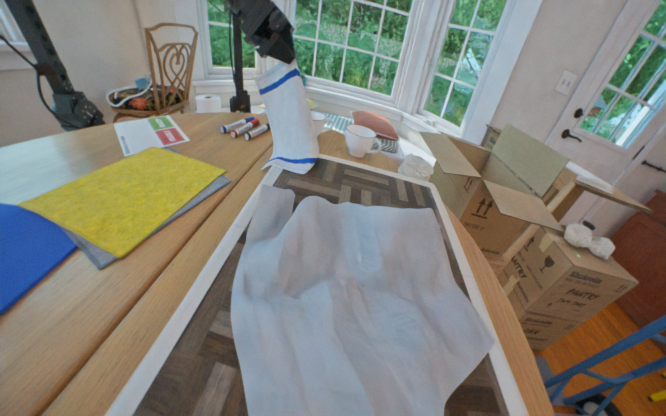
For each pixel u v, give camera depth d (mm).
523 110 1250
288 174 393
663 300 1198
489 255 840
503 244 803
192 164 385
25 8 353
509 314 277
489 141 1314
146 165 351
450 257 314
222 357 158
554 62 1081
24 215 216
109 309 175
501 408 166
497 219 741
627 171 1326
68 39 865
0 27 669
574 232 764
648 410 852
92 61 987
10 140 739
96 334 158
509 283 989
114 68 1109
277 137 450
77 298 173
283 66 361
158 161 369
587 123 5079
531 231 765
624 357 1076
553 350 1046
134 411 118
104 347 153
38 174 277
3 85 692
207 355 156
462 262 311
